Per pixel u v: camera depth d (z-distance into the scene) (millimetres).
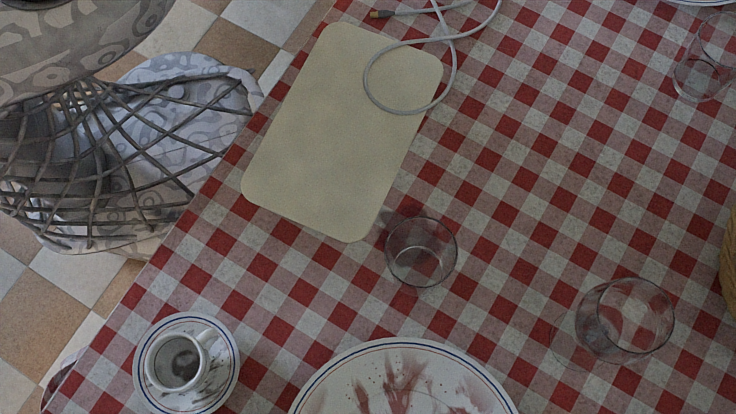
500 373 711
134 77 1414
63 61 789
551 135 795
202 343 682
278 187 785
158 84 1358
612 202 766
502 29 843
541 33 839
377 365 702
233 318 741
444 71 827
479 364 691
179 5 1777
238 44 1732
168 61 1424
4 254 1576
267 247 765
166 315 745
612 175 776
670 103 803
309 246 764
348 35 846
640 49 827
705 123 793
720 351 709
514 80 820
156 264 764
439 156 792
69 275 1554
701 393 696
